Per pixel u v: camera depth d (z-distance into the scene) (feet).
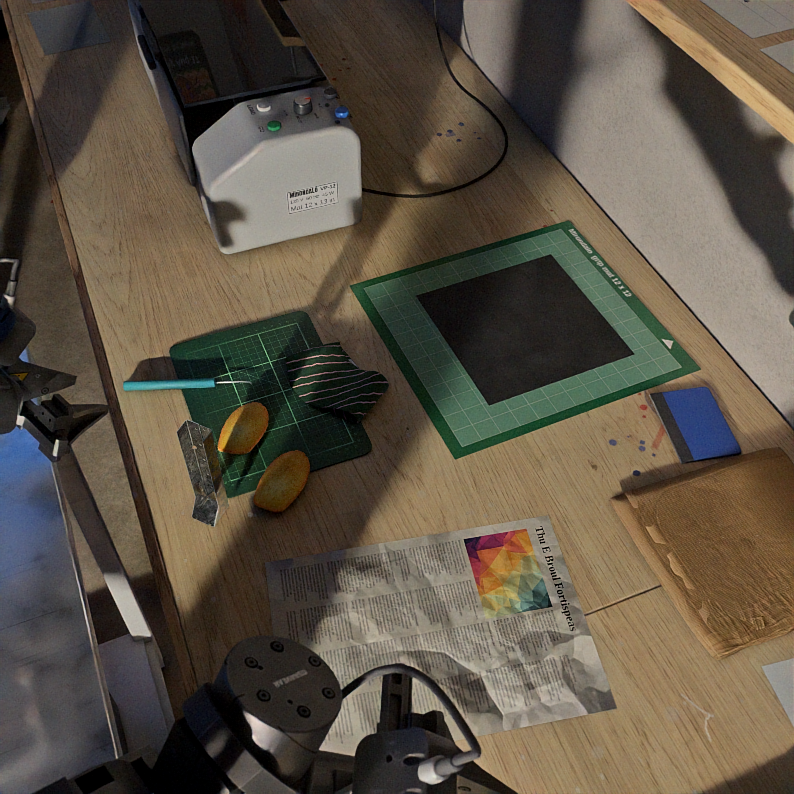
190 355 3.607
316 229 4.038
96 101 4.774
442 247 4.054
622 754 2.630
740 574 2.982
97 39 5.180
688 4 2.392
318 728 1.419
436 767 1.381
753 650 2.840
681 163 3.602
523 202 4.267
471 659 2.809
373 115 4.717
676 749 2.641
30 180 8.820
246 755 1.387
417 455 3.312
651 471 3.277
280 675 1.480
